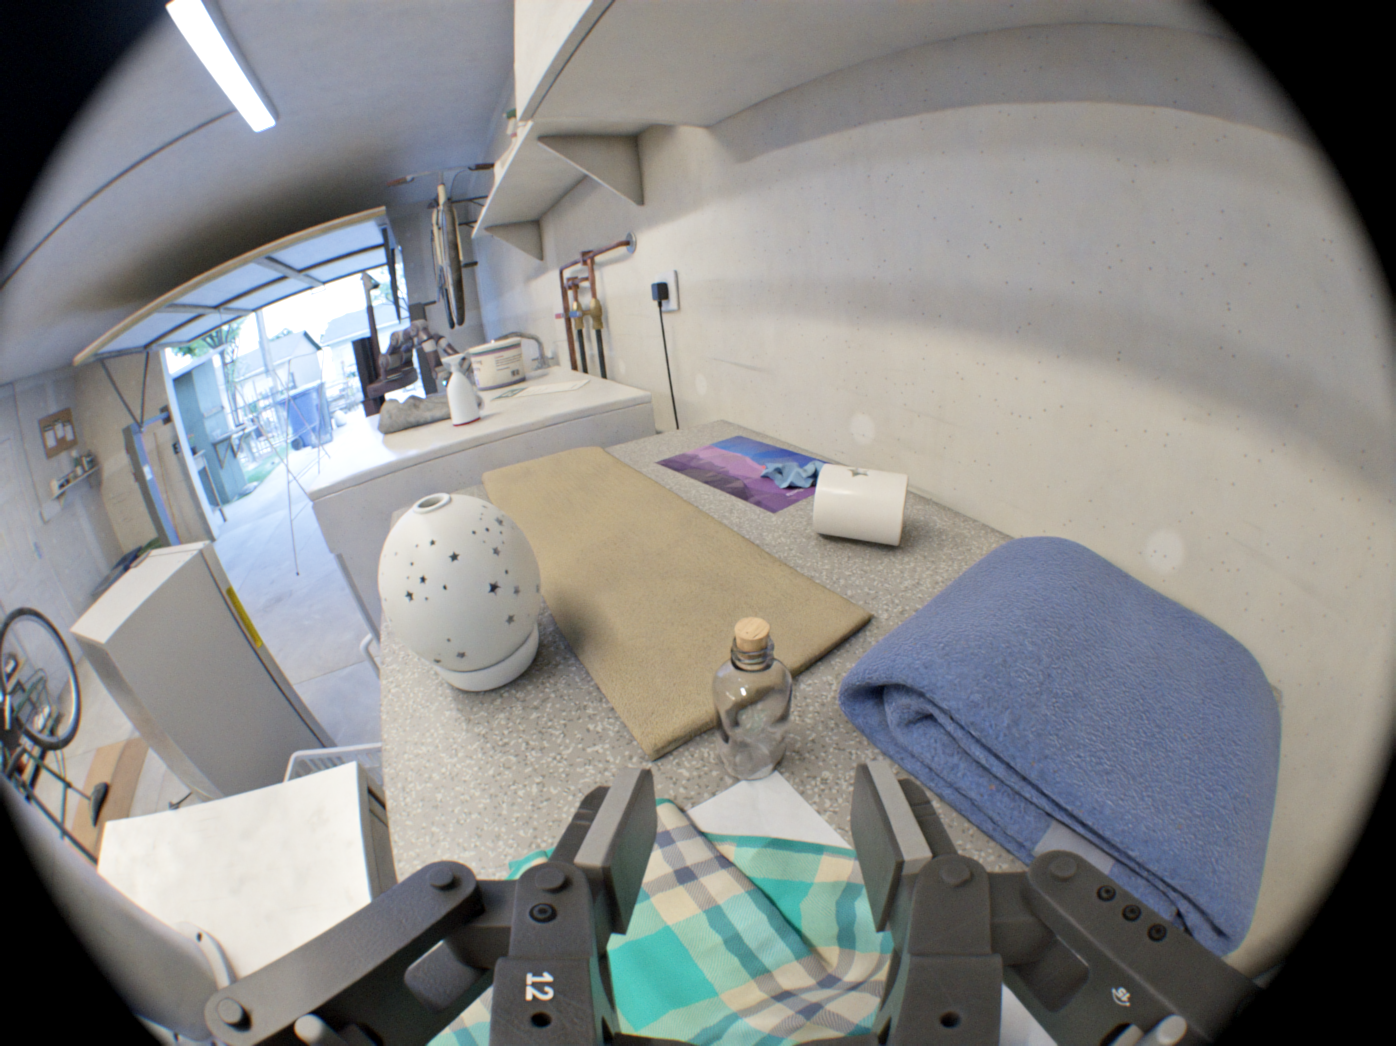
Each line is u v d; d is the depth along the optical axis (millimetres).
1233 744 102
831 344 575
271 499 3771
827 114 406
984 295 363
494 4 770
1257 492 166
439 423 853
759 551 433
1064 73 160
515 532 299
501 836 203
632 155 776
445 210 1538
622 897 67
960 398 436
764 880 176
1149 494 271
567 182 1047
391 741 257
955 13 176
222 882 139
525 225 1471
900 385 503
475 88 1403
